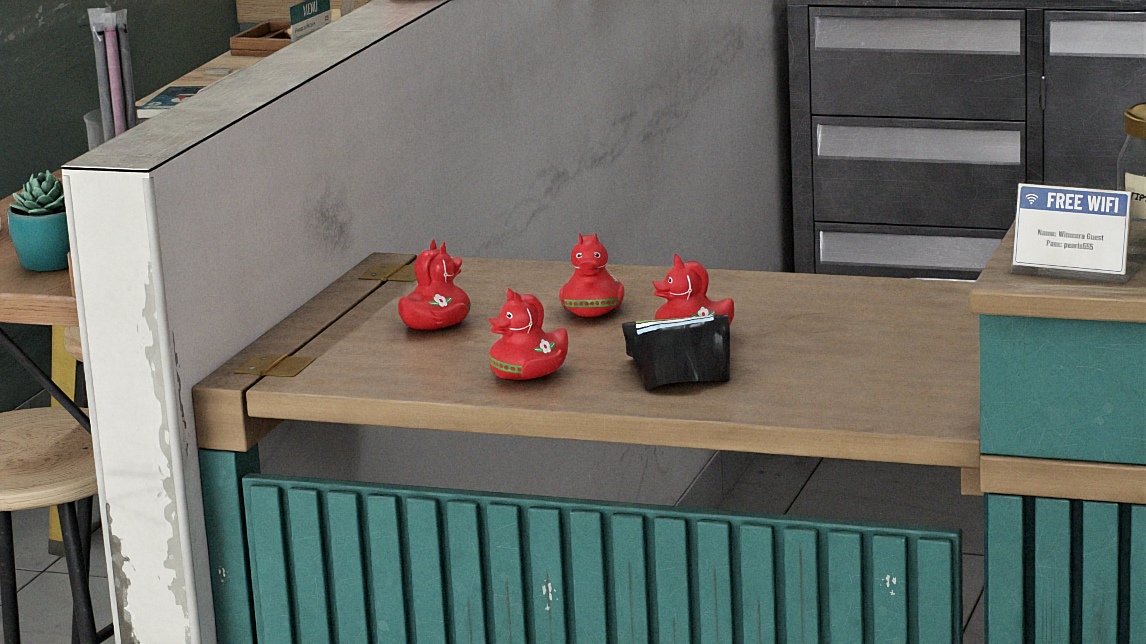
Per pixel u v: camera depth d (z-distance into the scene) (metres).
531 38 3.842
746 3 4.900
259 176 3.030
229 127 2.953
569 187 4.032
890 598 2.699
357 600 2.902
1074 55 4.908
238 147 2.976
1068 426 2.553
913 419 2.689
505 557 2.827
